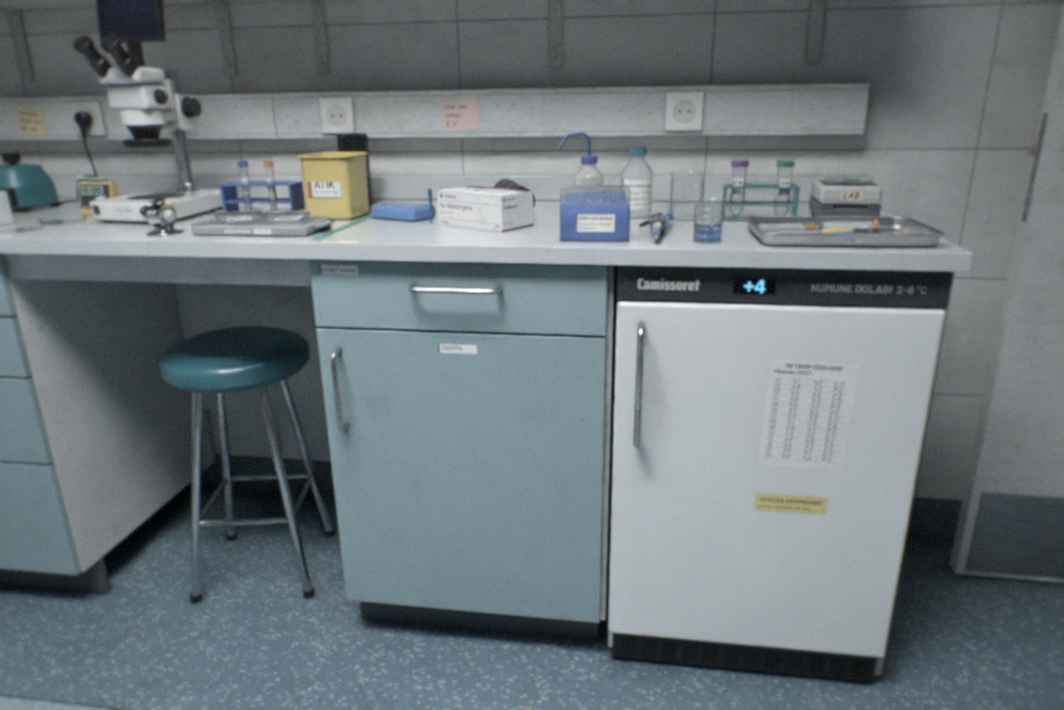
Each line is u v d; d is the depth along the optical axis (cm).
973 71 164.2
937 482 196.4
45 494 167.3
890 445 132.6
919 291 123.6
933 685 151.8
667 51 172.4
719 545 144.5
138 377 192.5
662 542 146.2
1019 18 159.6
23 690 154.0
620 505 144.9
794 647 149.4
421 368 142.6
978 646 162.3
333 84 186.7
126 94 156.9
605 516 149.0
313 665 159.7
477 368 140.8
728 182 178.1
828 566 142.3
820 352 129.1
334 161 156.1
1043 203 155.1
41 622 174.2
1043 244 157.7
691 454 139.1
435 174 190.1
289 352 169.7
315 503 224.0
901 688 151.2
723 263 125.3
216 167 198.6
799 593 145.2
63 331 166.9
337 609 177.1
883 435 132.2
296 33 184.0
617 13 171.4
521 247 129.7
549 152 184.0
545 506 148.3
